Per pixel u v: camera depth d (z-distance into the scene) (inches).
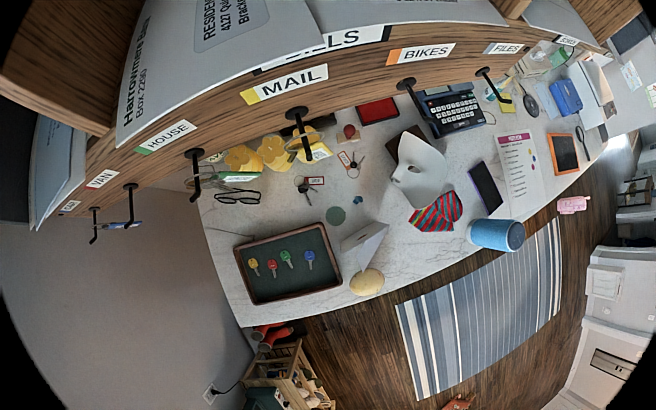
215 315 40.98
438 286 54.68
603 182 58.14
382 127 23.06
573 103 21.45
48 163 2.44
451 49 4.73
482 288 54.03
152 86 2.76
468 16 3.01
